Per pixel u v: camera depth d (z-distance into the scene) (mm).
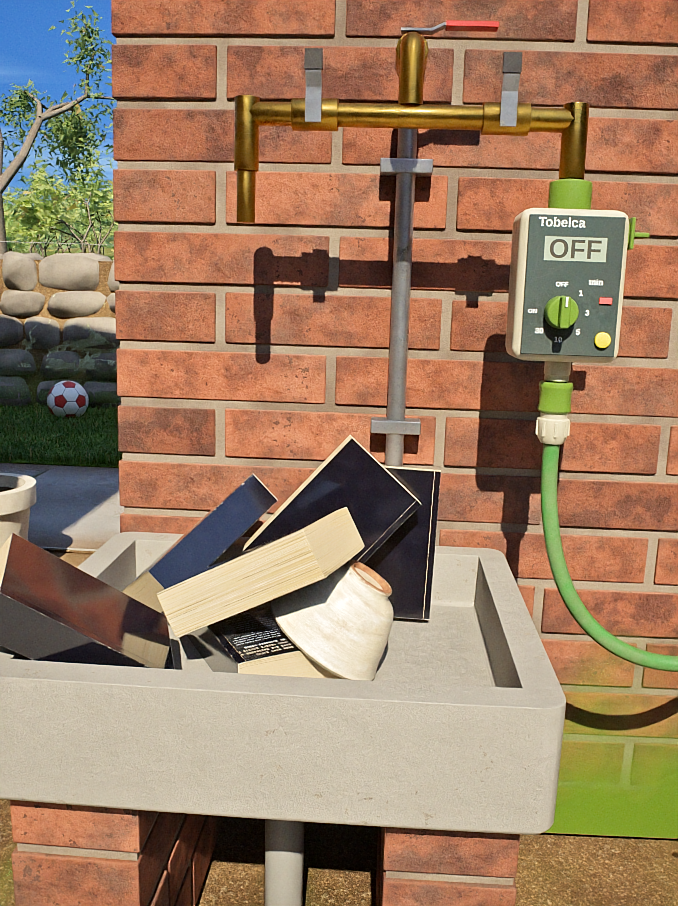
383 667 825
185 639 877
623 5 892
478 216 945
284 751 639
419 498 929
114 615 738
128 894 708
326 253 963
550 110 765
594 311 767
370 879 1014
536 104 920
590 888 1005
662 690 1049
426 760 633
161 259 976
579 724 1058
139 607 786
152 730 642
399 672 815
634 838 1104
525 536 1017
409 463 1008
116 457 3292
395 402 963
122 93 941
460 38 912
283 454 1014
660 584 1021
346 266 967
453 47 915
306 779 642
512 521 1014
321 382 995
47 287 4657
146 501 1036
